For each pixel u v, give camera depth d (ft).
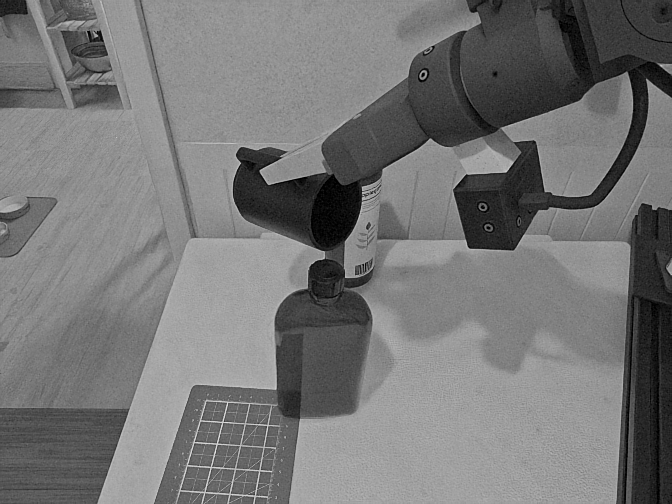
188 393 1.892
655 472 1.576
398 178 2.612
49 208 7.299
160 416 1.819
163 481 1.634
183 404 1.857
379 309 2.225
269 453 1.710
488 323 2.172
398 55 2.187
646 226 2.487
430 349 2.062
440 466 1.693
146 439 1.752
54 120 9.382
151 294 6.050
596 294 2.312
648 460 1.581
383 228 2.841
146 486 1.630
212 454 1.705
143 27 2.069
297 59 2.197
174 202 2.641
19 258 6.502
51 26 8.757
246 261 2.451
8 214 7.012
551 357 2.040
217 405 1.846
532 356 2.042
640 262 2.256
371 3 2.044
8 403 4.920
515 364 2.012
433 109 0.931
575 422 1.822
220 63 2.209
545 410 1.858
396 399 1.884
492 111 0.882
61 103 9.926
